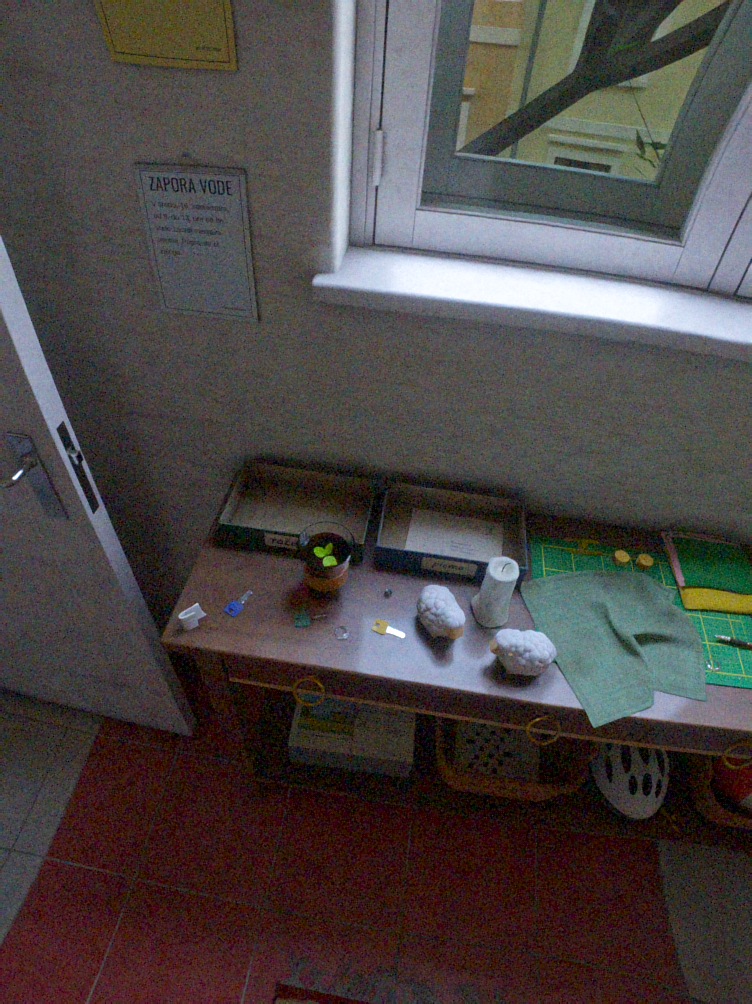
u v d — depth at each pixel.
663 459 0.914
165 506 1.196
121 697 1.477
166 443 1.059
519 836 1.466
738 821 1.222
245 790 1.514
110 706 1.547
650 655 0.850
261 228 0.742
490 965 1.268
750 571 0.940
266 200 0.715
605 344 0.787
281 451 1.029
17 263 0.826
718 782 1.287
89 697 1.530
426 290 0.755
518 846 1.449
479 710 0.903
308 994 1.215
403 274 0.783
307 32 0.574
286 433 0.996
